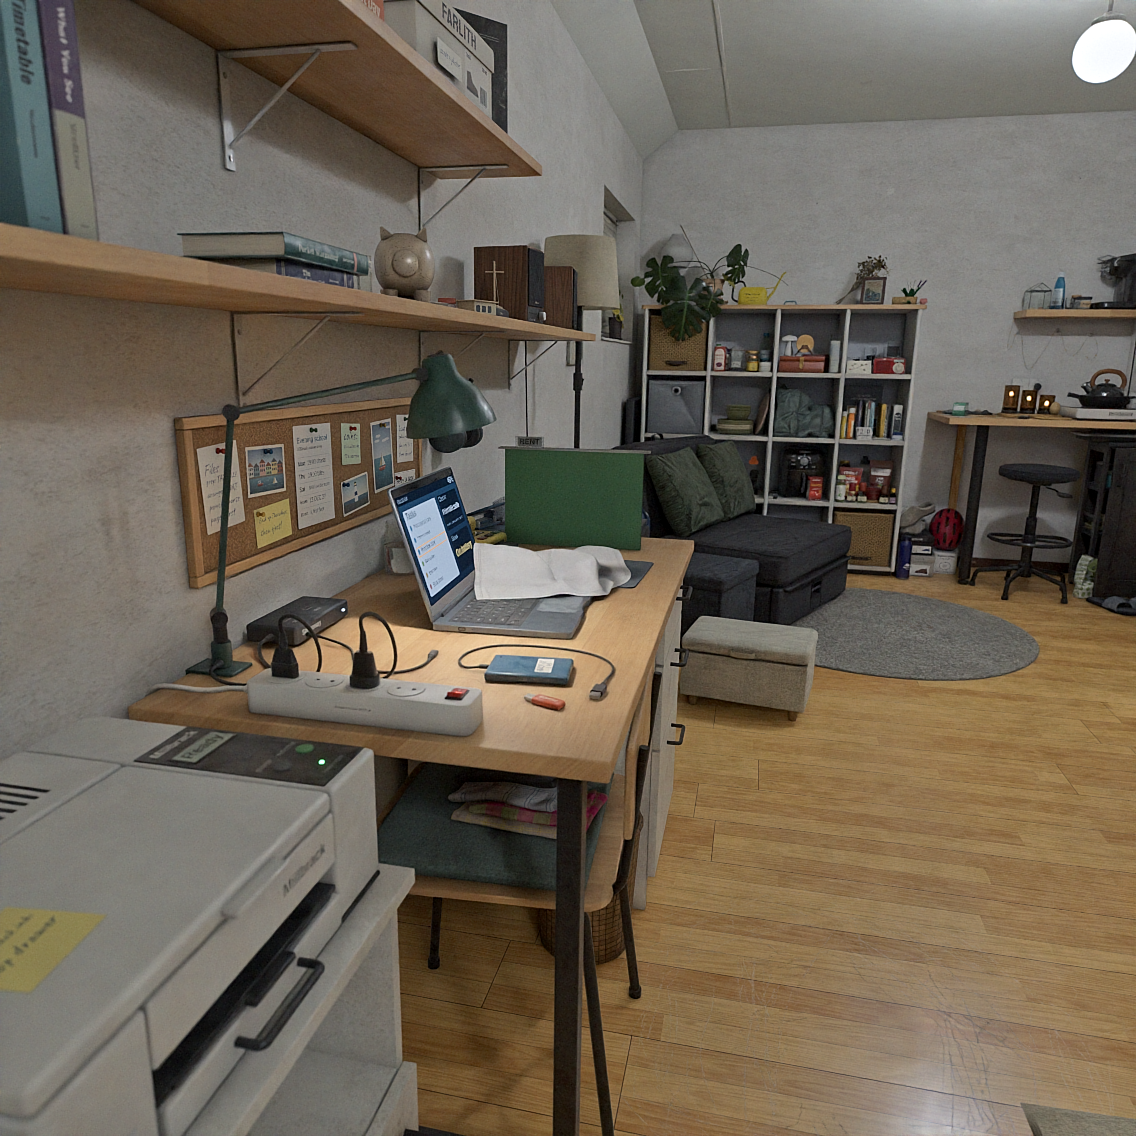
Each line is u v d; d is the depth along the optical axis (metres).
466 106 1.400
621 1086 1.382
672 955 1.690
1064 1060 1.447
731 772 2.452
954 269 4.699
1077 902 1.877
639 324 5.140
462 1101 1.350
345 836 0.805
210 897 0.616
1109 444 4.247
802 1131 1.306
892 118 4.556
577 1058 1.035
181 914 0.596
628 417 4.708
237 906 0.619
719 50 3.606
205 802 0.747
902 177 4.654
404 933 1.744
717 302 4.574
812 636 2.873
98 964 0.546
